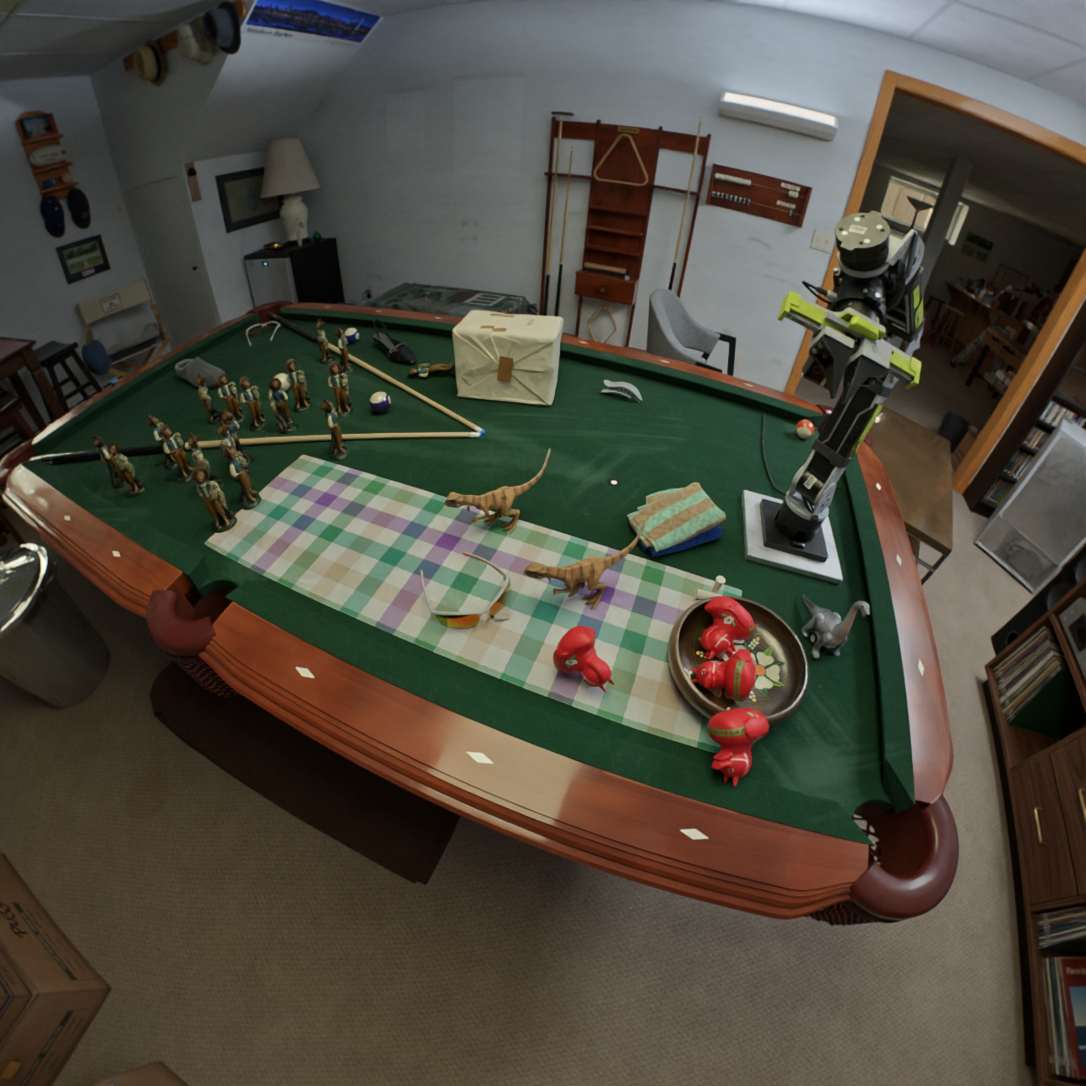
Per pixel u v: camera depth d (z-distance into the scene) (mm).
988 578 1962
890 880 423
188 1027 669
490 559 823
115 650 1384
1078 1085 432
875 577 796
